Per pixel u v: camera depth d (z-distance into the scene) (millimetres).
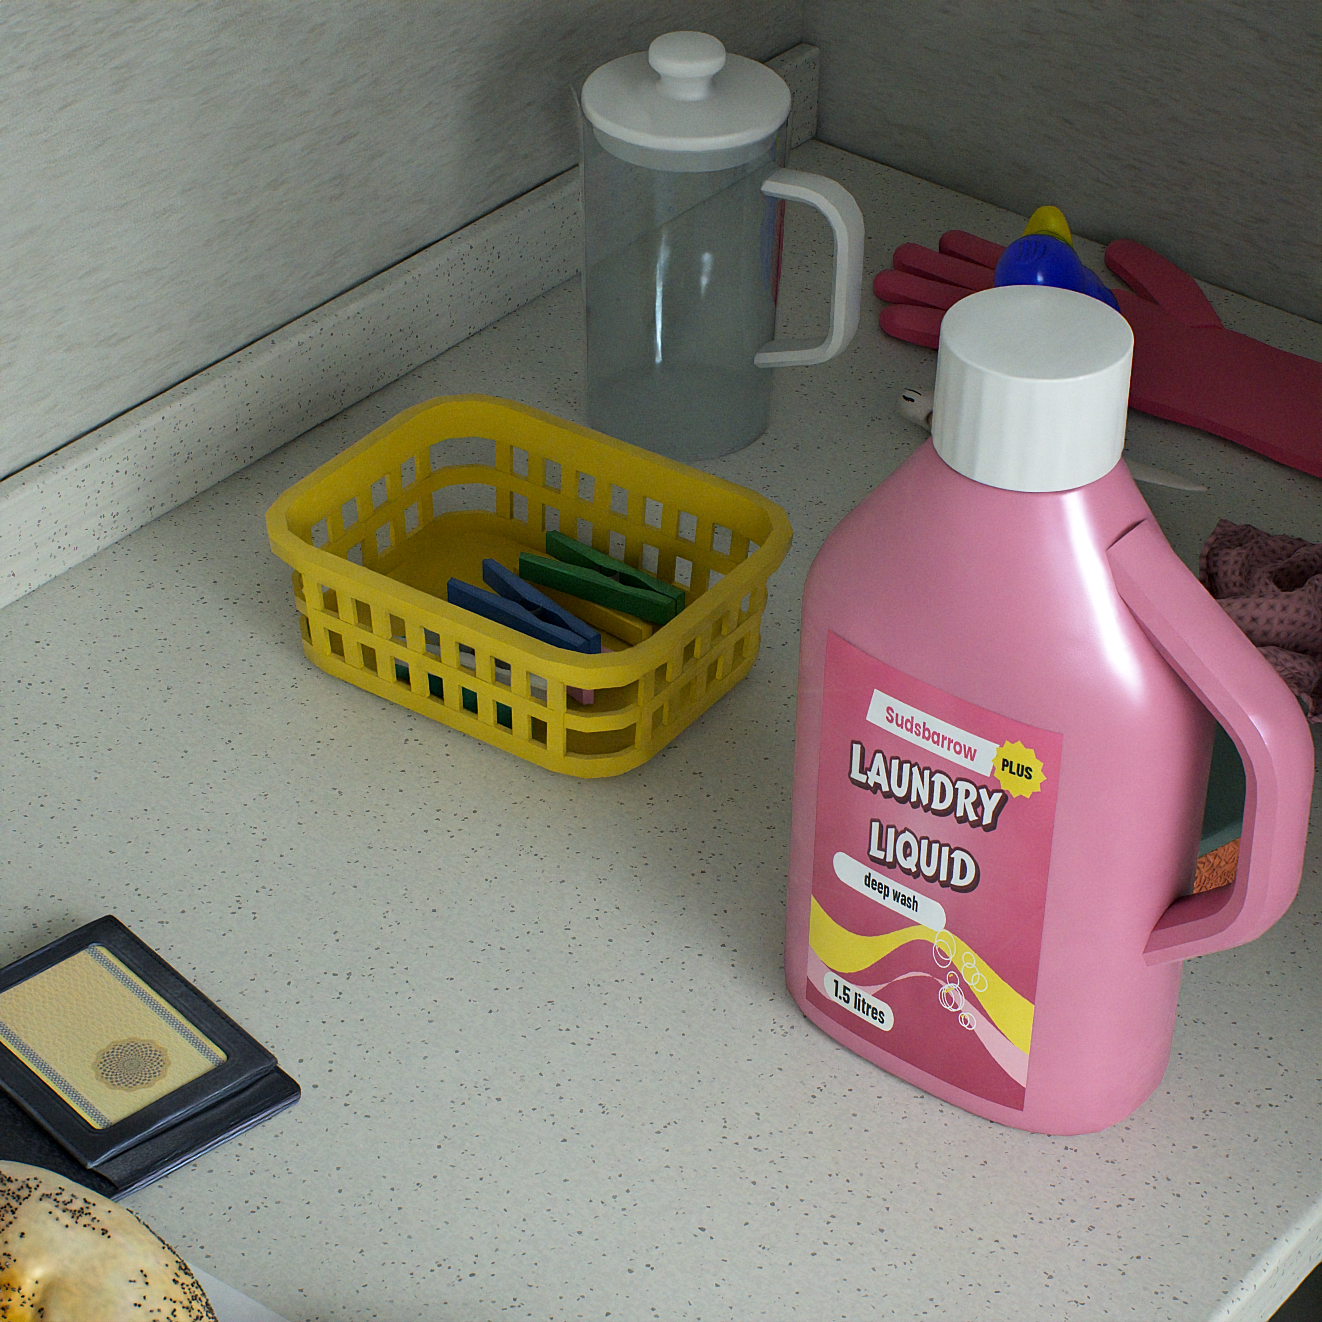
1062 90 1633
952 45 1662
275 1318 1063
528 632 1336
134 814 1271
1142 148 1618
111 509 1407
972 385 1011
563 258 1598
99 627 1370
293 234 1459
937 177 1706
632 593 1351
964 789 1072
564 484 1388
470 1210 1104
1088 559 1029
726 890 1240
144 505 1423
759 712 1331
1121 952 1089
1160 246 1638
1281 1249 1098
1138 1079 1133
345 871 1245
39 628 1368
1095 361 1010
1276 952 1218
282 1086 1143
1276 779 1029
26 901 1228
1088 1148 1133
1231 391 1512
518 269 1573
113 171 1356
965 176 1694
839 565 1078
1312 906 1239
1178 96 1592
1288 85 1551
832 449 1491
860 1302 1074
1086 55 1615
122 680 1340
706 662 1304
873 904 1123
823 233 1654
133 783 1286
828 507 1453
